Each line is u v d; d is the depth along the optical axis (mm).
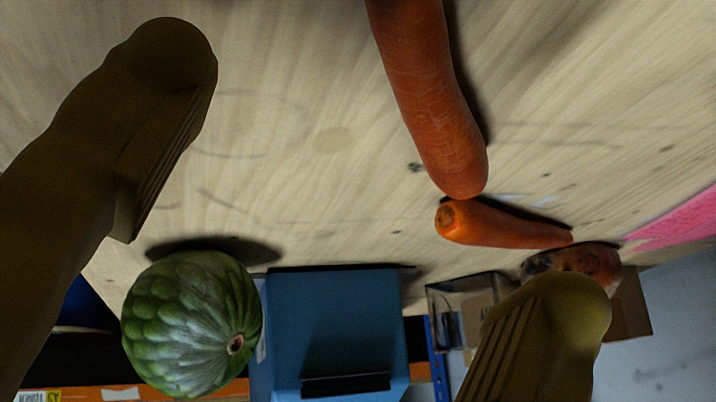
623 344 734
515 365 98
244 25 154
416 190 298
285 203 295
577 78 201
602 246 468
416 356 1455
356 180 275
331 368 404
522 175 294
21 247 71
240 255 384
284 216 315
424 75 153
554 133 246
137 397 1033
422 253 436
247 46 163
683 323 635
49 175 79
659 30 175
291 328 408
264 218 315
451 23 163
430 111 170
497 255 476
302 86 188
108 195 84
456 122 181
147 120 92
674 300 650
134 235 97
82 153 85
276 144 228
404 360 421
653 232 453
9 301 66
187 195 269
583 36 175
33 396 973
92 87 93
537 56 184
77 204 79
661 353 667
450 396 1255
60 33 145
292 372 395
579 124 240
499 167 279
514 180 300
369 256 426
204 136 214
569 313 106
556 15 163
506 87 203
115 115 91
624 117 237
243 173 252
